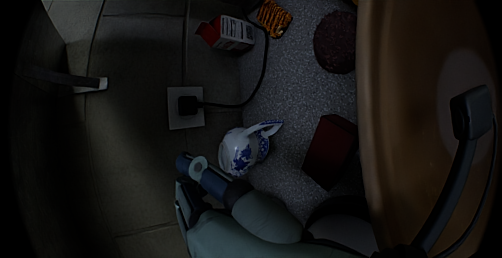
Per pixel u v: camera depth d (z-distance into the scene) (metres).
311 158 0.187
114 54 0.206
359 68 0.069
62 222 0.074
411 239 0.055
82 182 0.154
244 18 0.358
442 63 0.064
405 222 0.063
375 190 0.065
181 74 0.307
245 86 0.380
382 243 0.057
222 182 0.075
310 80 0.232
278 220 0.055
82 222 0.134
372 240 0.113
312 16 0.208
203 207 0.071
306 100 0.243
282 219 0.056
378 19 0.063
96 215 0.165
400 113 0.084
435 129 0.080
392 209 0.068
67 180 0.126
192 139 0.322
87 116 0.174
